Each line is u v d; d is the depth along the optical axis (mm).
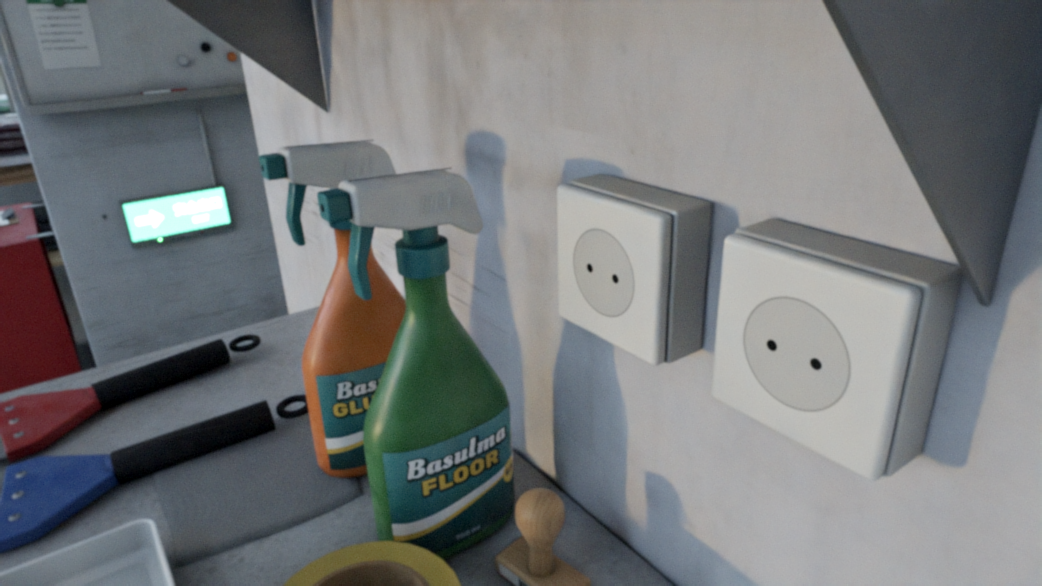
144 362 770
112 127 2174
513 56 460
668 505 447
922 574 309
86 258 2242
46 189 2122
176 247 2391
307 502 542
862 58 160
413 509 453
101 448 622
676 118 358
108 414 674
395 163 658
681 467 426
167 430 644
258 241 2549
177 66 2194
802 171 307
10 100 2022
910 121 180
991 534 279
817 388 284
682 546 446
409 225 401
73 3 1992
